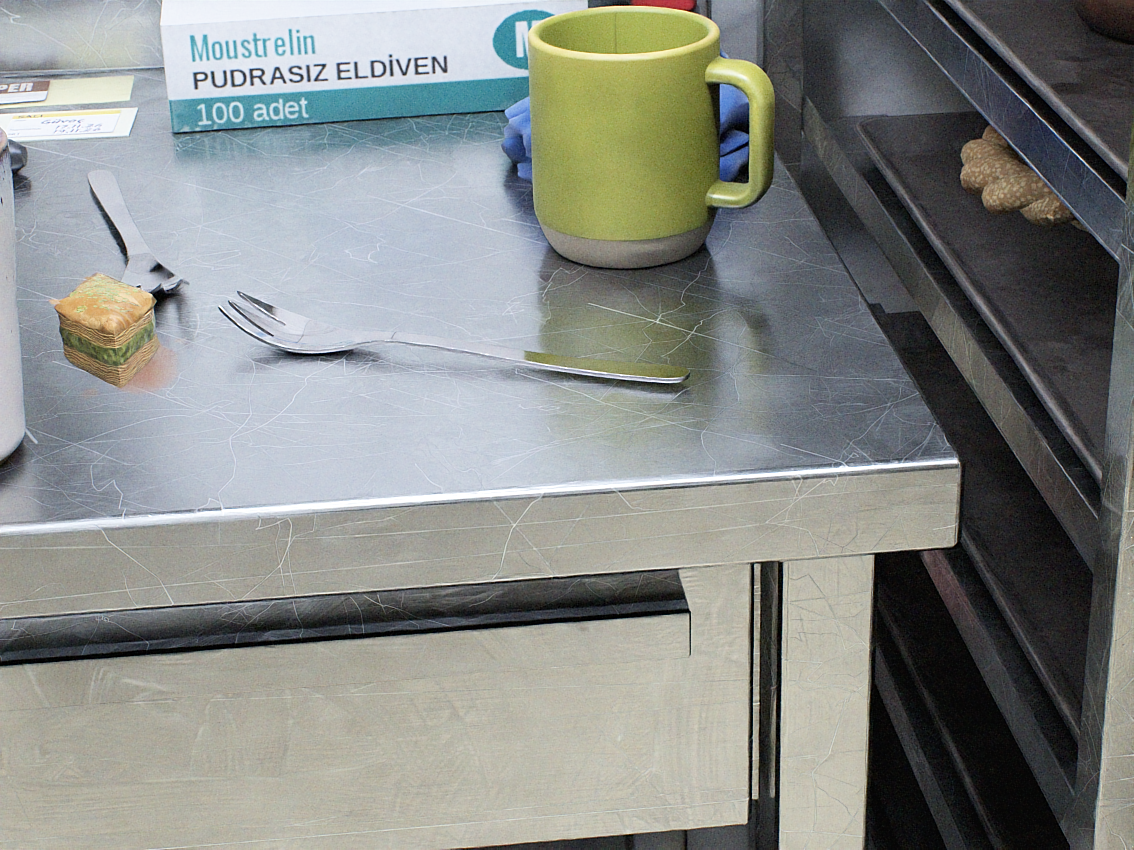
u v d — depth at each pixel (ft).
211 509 2.593
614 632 2.701
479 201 3.541
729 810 2.953
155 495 2.627
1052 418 3.066
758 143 3.172
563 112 3.152
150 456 2.724
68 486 2.656
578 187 3.187
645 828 2.951
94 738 2.803
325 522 2.603
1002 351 3.412
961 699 4.054
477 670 2.704
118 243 3.413
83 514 2.588
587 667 2.834
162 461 2.710
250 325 3.018
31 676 2.643
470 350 2.939
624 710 2.867
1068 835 2.969
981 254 3.780
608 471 2.650
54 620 2.721
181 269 3.304
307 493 2.620
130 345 2.907
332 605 2.735
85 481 2.666
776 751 2.922
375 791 2.882
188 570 2.611
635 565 2.671
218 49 3.858
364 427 2.782
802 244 3.324
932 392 4.276
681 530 2.657
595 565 2.665
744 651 2.848
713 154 3.230
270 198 3.583
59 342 3.062
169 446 2.749
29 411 2.856
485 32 3.911
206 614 2.724
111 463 2.709
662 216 3.195
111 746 2.811
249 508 2.596
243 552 2.609
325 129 3.910
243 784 2.856
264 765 2.847
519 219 3.459
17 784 2.821
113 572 2.602
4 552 2.577
